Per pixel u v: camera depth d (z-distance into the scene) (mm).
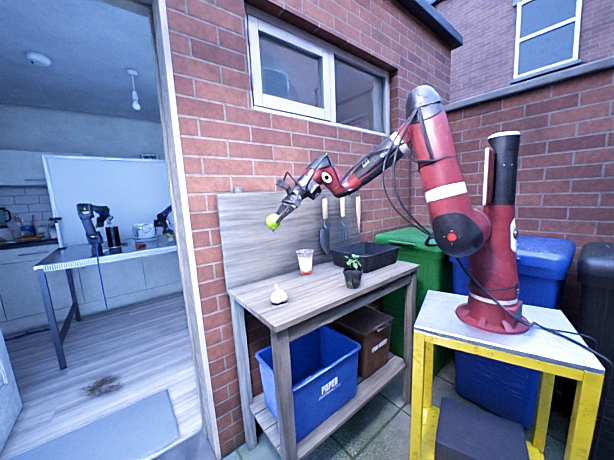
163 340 2171
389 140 876
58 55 1815
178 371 1762
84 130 2992
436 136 652
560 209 1330
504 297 741
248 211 1091
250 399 1150
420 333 791
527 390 1146
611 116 1144
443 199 650
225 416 1140
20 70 1973
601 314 905
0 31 1518
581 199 1261
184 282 1108
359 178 954
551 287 1010
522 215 1464
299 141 1266
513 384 1189
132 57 1908
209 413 1100
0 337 1367
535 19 4392
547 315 816
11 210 2662
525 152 1414
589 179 1229
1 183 2394
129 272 2943
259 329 1216
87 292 2708
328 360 1329
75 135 2944
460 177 646
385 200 1798
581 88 1207
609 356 908
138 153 3365
